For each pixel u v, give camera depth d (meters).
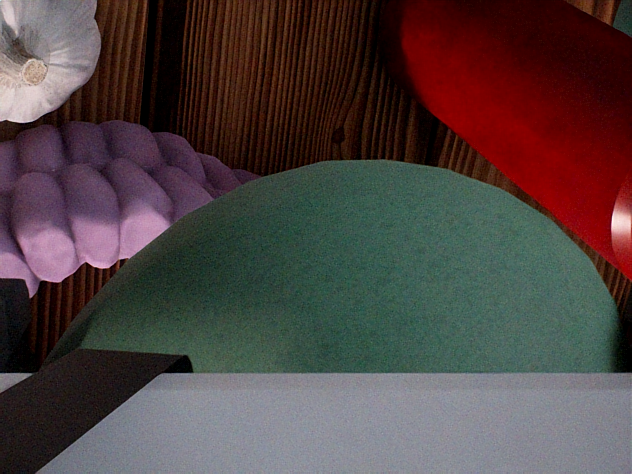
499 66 0.352
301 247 0.122
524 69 0.342
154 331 0.124
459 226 0.124
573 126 0.316
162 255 0.132
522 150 0.337
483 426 0.080
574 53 0.333
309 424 0.080
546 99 0.329
